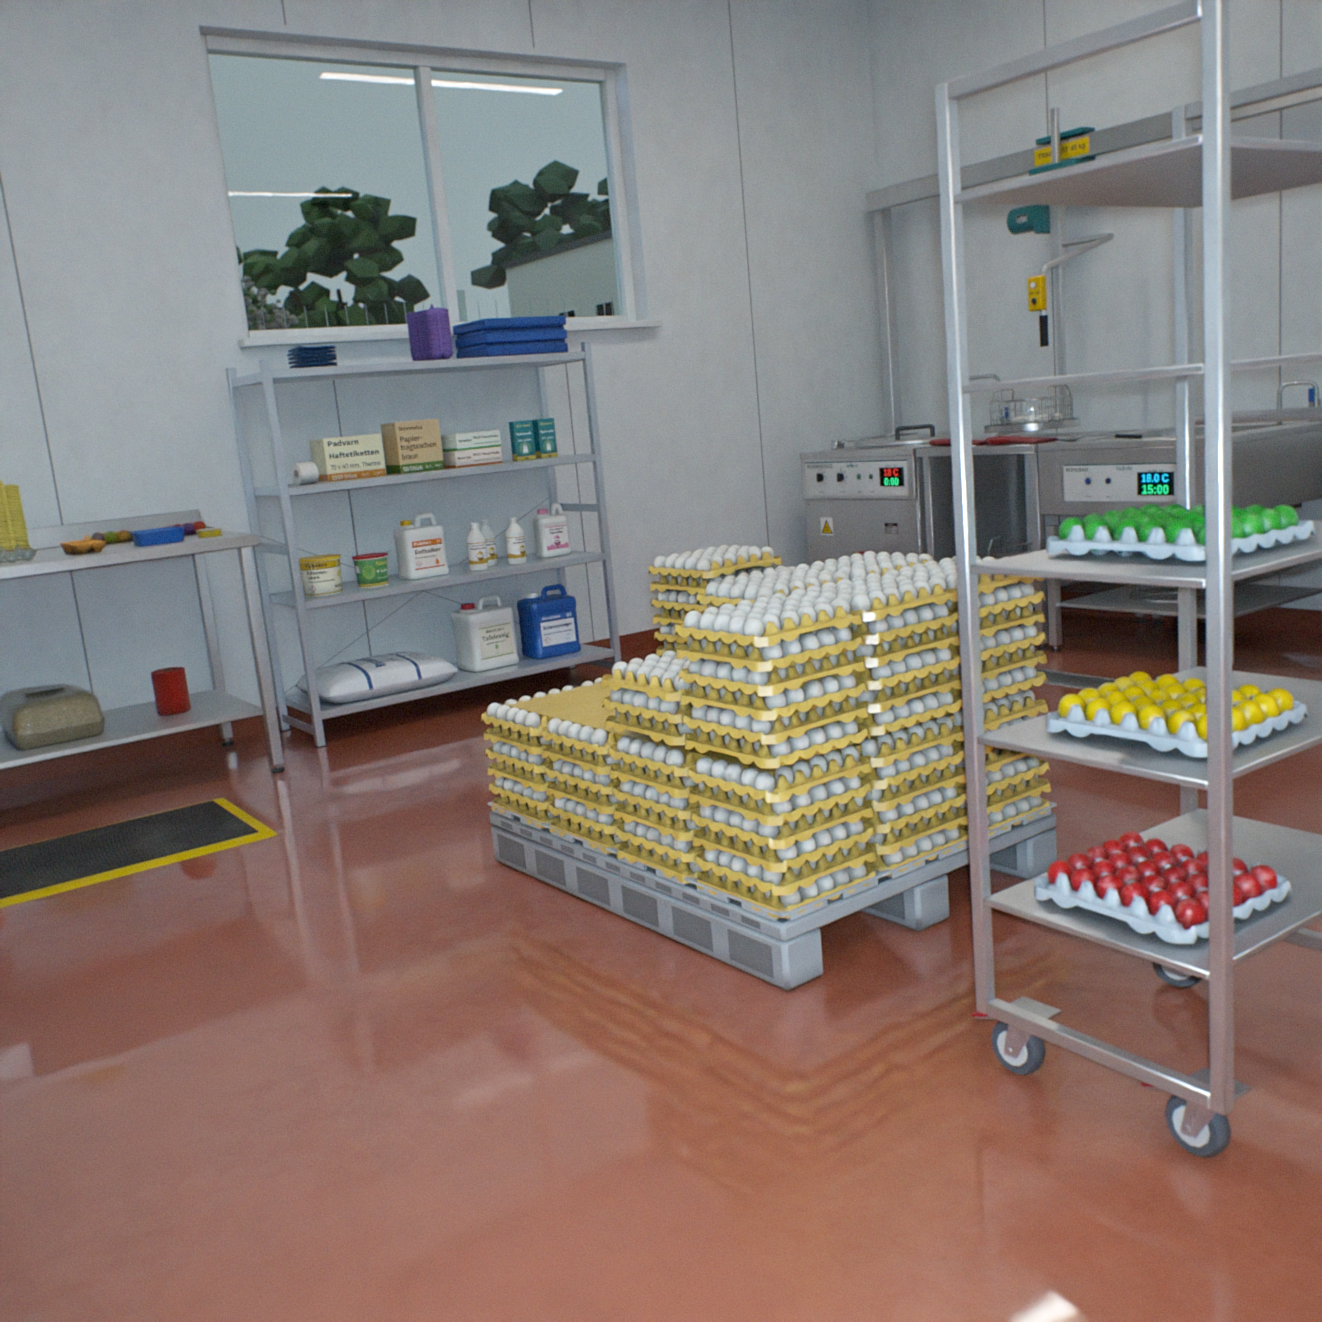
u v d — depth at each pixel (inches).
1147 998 96.85
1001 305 256.95
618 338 244.91
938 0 255.89
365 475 204.21
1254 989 96.73
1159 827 94.36
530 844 132.81
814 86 265.41
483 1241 75.21
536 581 240.35
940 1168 78.20
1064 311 235.19
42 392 189.29
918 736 110.55
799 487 274.70
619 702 114.93
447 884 134.67
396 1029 102.97
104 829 164.56
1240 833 91.71
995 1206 74.14
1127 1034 91.89
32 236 186.36
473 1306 69.74
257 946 122.66
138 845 156.47
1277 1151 76.85
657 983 106.94
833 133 269.62
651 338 249.17
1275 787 141.27
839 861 106.06
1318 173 77.49
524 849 134.07
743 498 266.33
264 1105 92.99
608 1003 104.12
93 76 188.67
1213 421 65.04
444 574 214.13
